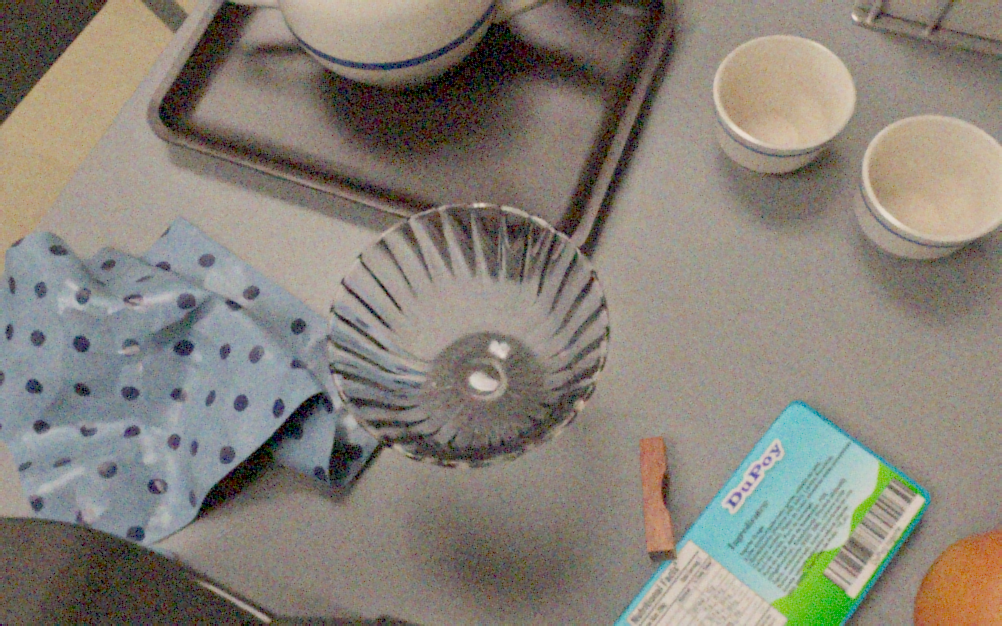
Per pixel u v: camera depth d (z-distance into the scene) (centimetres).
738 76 46.6
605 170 46.6
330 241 48.6
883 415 42.6
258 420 41.0
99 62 149.2
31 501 41.8
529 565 41.3
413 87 50.1
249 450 40.9
